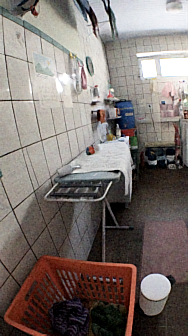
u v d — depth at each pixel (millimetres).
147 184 2452
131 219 1718
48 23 736
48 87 804
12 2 409
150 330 638
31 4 446
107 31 2176
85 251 1258
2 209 501
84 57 1420
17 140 592
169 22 1805
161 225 1525
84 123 1378
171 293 842
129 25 1989
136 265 1140
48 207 795
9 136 548
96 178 715
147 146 2984
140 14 1637
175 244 1249
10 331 390
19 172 602
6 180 532
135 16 1699
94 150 1149
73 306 597
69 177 774
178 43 2281
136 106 3021
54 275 679
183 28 1941
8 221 523
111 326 518
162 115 2900
